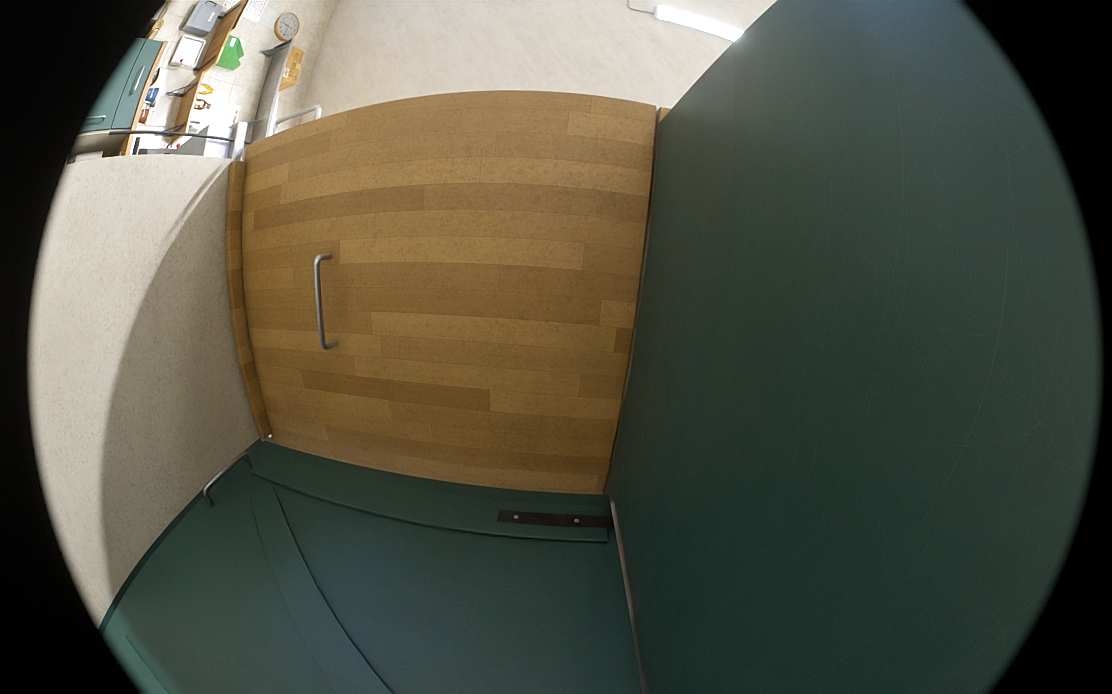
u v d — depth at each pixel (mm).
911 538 60
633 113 399
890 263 85
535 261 480
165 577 141
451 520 472
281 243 444
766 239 179
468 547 435
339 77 1596
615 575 411
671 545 286
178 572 169
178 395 309
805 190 134
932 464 60
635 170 433
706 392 262
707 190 264
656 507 346
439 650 269
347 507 451
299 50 1103
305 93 1582
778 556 136
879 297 93
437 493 525
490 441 588
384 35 1490
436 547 423
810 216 134
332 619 255
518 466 609
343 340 515
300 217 431
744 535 174
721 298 244
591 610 353
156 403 250
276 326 500
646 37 1617
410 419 572
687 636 205
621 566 449
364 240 456
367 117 380
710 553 210
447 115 393
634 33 1607
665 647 237
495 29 1579
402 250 466
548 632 317
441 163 421
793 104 125
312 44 1302
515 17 1539
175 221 245
